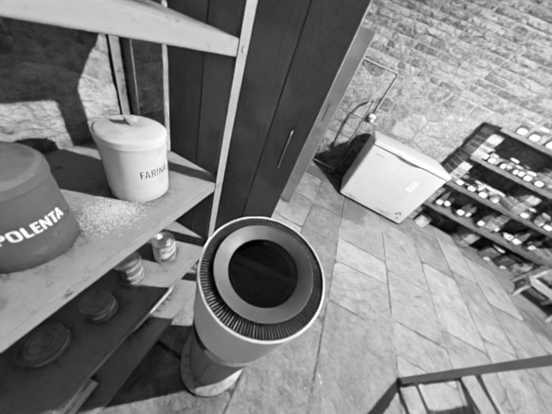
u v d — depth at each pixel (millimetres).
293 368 978
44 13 140
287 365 980
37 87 394
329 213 2130
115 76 518
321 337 1139
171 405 750
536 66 1586
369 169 2202
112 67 501
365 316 1337
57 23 148
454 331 1490
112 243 352
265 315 285
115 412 690
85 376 444
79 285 298
